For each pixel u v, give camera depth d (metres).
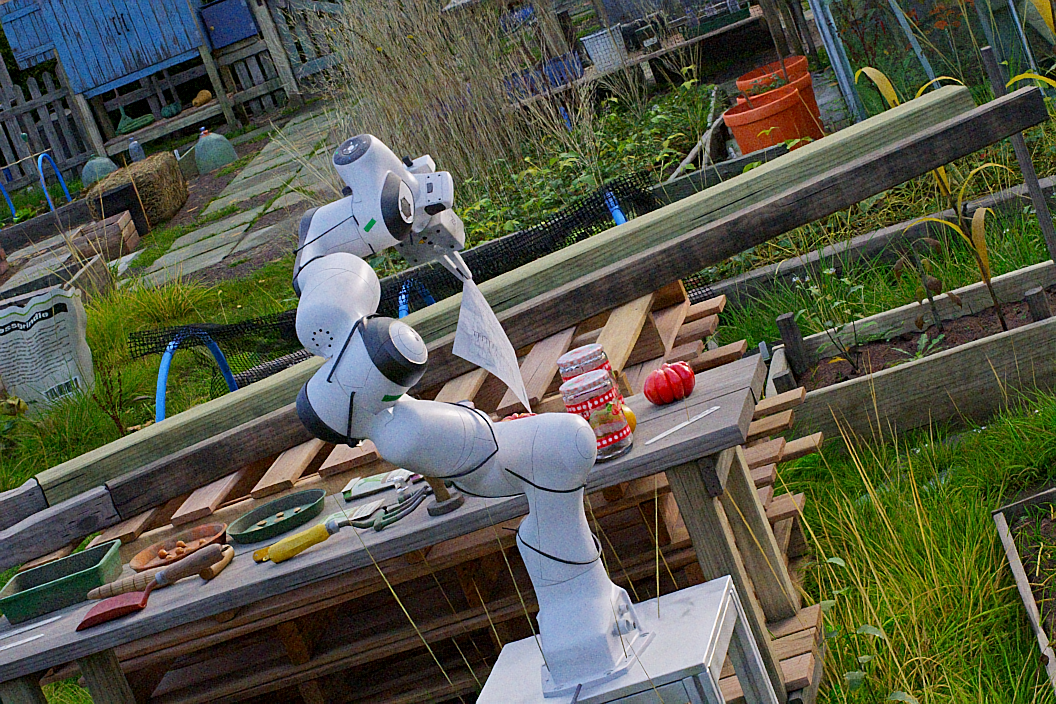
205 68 24.047
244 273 14.389
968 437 6.722
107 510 5.647
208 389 11.327
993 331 7.010
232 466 5.706
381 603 5.889
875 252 8.430
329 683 5.623
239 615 5.579
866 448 6.799
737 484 5.164
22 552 5.612
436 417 4.213
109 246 17.195
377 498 5.190
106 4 22.166
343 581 5.534
